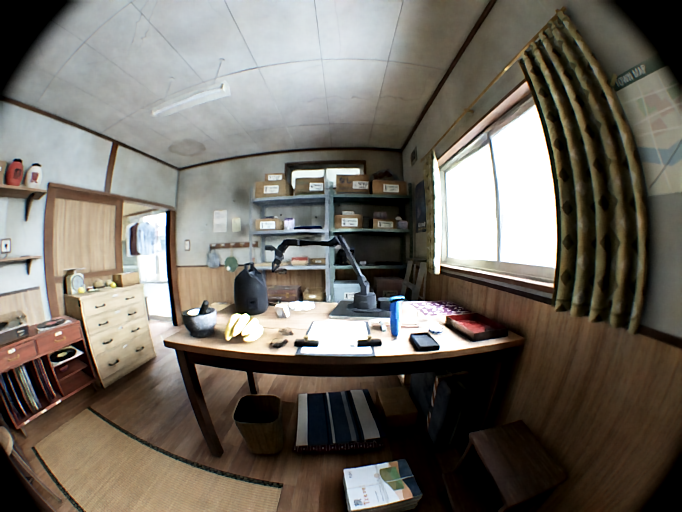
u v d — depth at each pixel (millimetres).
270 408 1072
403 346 745
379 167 2559
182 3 336
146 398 1077
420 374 1182
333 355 685
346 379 1695
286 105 1570
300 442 900
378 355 687
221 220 2630
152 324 2590
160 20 373
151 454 639
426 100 1450
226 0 431
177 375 1485
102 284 1284
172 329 2511
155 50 568
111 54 381
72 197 919
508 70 545
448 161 1479
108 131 1092
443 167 1599
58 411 466
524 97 574
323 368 739
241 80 1144
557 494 257
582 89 245
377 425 1018
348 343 779
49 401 405
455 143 1201
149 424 851
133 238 2312
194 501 480
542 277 702
